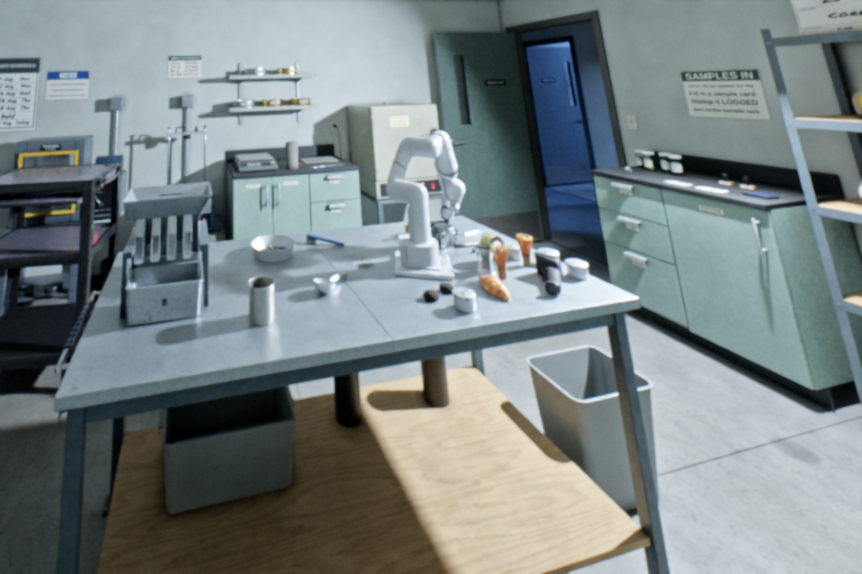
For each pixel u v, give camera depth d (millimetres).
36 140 3159
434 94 4309
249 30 4041
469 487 1387
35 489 1662
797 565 1329
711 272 2298
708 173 2761
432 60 4385
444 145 1760
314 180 3287
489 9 4662
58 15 3707
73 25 3716
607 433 1534
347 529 1268
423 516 1299
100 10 3790
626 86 3309
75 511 956
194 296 1287
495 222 3971
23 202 2301
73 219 3058
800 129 2364
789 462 1680
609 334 1348
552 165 6189
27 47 3601
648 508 1228
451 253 1701
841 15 1968
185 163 3673
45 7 3698
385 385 1869
